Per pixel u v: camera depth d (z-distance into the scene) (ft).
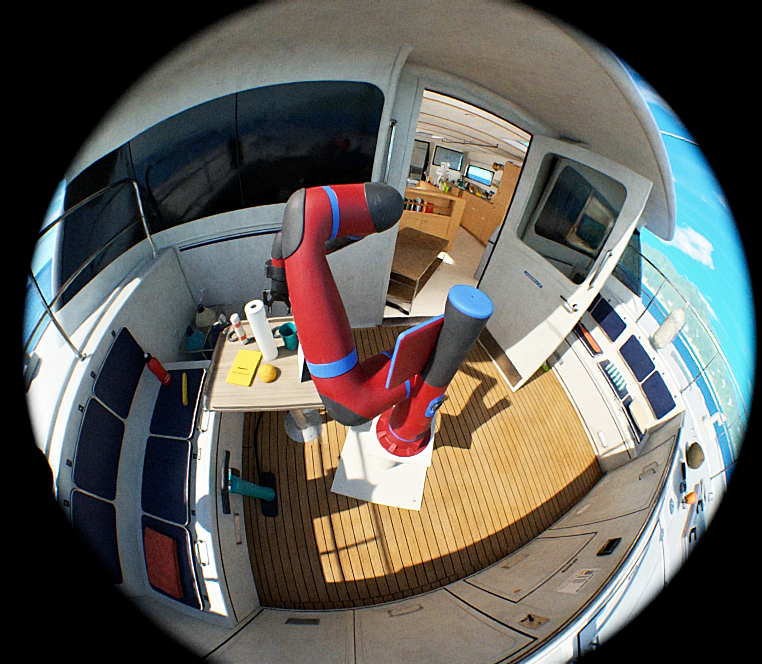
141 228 2.218
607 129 1.075
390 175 3.544
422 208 9.088
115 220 1.458
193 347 3.577
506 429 4.848
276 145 2.424
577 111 1.187
